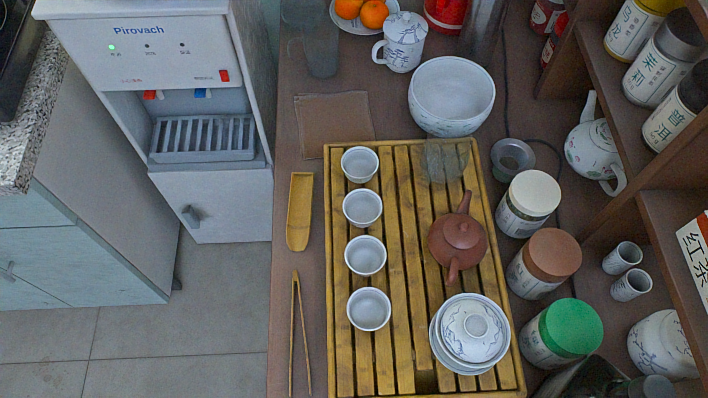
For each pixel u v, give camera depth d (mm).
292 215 841
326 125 934
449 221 703
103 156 1055
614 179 884
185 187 1249
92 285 1246
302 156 907
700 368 544
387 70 1008
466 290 722
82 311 1494
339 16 1055
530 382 717
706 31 516
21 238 981
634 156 669
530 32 1061
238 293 1521
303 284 788
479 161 828
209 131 1162
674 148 570
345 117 938
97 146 1031
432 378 712
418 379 711
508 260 809
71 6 766
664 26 625
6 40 827
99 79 894
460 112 943
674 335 637
